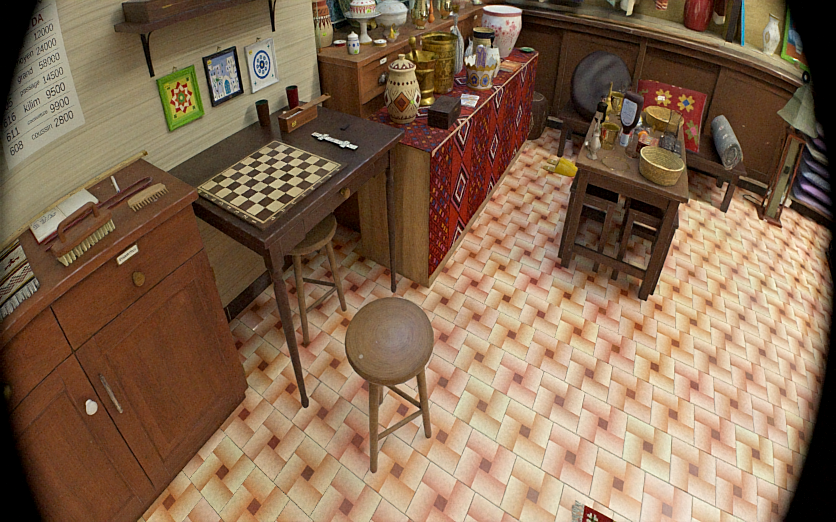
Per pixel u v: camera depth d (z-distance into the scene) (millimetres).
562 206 2745
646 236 2326
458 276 2225
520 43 3619
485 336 1910
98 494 1070
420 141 1834
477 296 2108
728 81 2751
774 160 2738
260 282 2110
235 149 1612
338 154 1558
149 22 1104
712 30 3008
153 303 1135
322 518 1327
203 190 1359
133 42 1253
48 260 923
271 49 1796
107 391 1013
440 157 1852
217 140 1672
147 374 1165
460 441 1530
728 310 1994
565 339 1890
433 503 1365
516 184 2968
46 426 889
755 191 2914
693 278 2188
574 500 1354
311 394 1689
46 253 945
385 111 2115
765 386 1629
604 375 1734
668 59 2974
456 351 1846
